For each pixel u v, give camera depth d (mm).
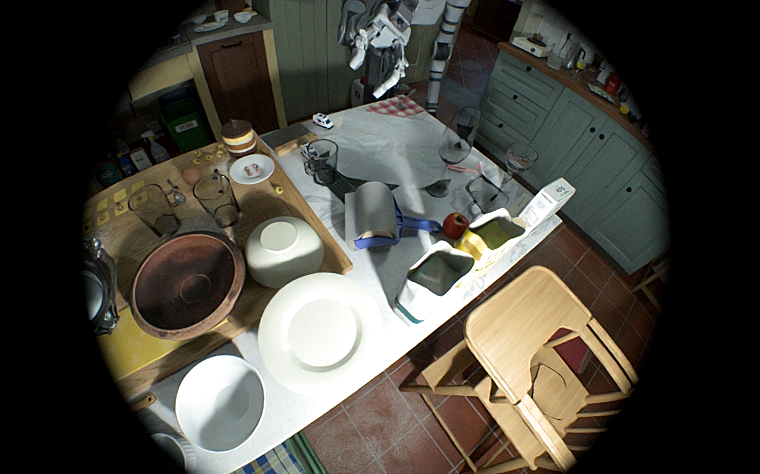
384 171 778
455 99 2913
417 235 662
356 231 578
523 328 648
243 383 427
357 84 2185
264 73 1668
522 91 1744
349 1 667
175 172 667
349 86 2317
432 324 537
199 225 581
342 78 2213
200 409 388
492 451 1088
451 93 2992
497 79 1851
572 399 726
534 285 725
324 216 664
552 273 740
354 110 958
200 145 1840
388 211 583
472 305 1500
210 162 700
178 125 1625
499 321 653
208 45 1327
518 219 590
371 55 1144
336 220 661
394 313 541
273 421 410
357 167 774
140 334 431
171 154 1808
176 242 510
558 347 969
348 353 404
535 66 1550
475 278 579
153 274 479
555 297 709
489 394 723
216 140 1889
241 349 468
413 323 494
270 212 623
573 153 1654
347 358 397
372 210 570
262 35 1473
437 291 454
